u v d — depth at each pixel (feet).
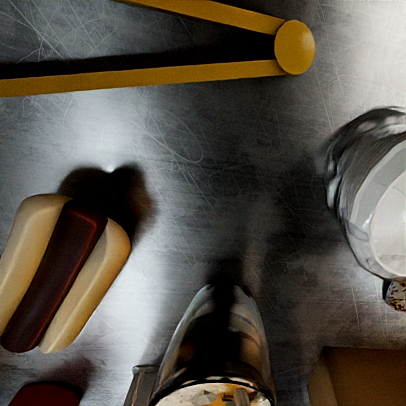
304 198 0.768
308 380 1.297
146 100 0.582
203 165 0.675
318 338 1.131
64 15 0.492
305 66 0.500
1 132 0.573
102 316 0.889
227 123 0.632
